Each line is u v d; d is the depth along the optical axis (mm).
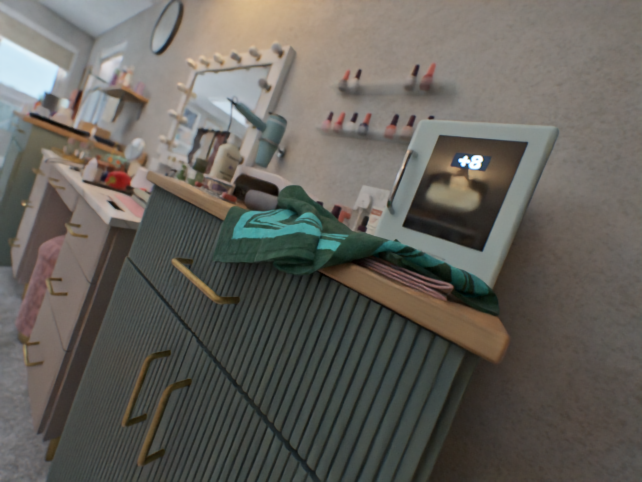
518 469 523
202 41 1764
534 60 640
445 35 784
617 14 568
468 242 383
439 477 592
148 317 493
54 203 1274
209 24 1751
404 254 270
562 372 513
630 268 489
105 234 658
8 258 1542
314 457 256
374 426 230
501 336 184
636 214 497
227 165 654
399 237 444
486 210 378
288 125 1109
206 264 418
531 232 581
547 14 643
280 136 1013
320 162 969
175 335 433
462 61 740
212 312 388
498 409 557
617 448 458
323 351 273
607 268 505
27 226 1318
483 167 390
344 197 880
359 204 808
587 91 572
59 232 1323
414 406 215
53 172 1195
